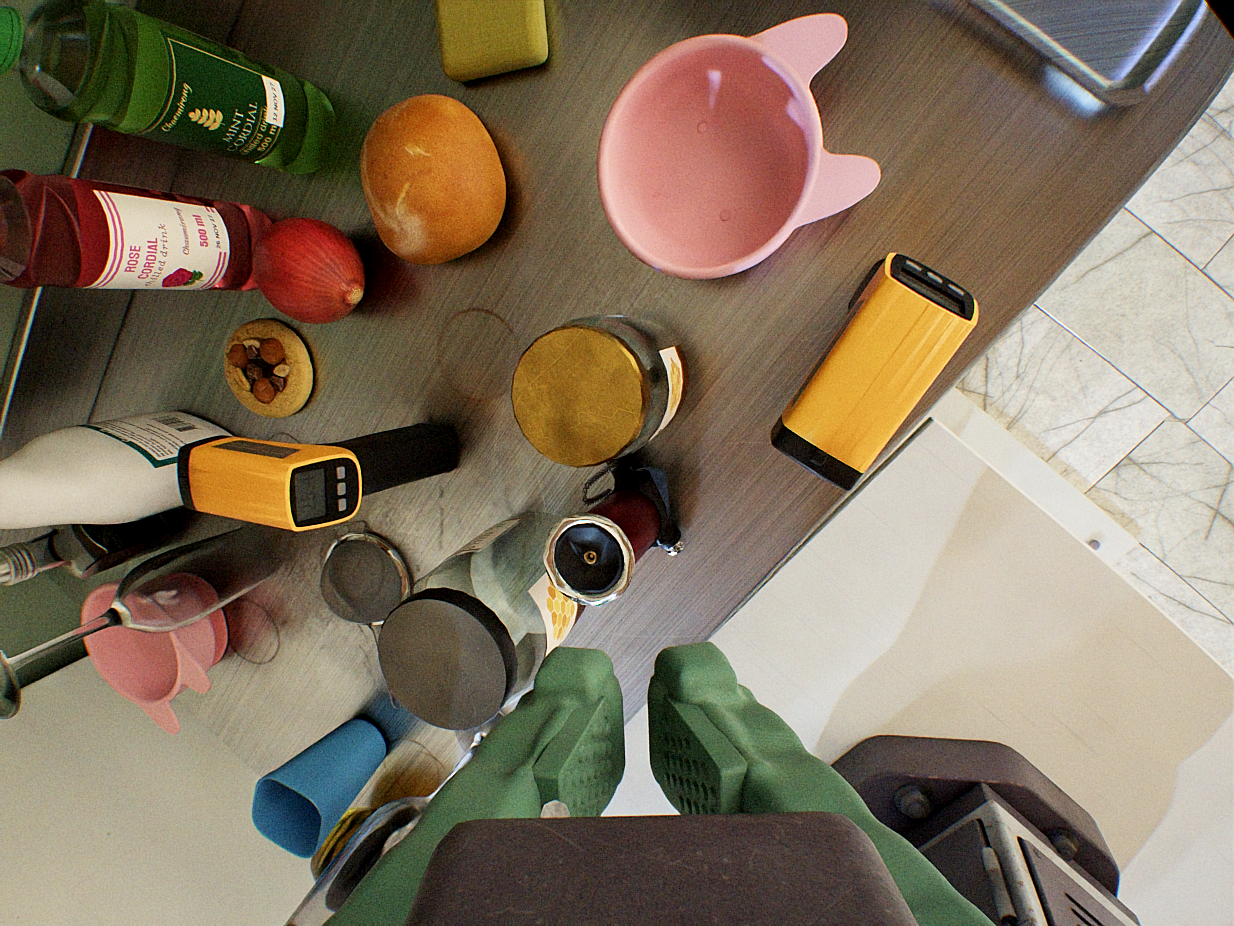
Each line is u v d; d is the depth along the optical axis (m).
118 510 0.456
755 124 0.361
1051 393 1.044
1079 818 0.442
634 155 0.382
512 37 0.391
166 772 0.785
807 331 0.403
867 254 0.383
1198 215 0.927
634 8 0.387
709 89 0.363
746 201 0.372
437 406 0.493
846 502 0.463
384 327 0.489
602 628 0.498
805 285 0.397
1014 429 1.072
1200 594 1.050
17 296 0.480
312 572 0.569
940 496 0.442
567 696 0.136
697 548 0.459
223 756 0.840
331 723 0.607
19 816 0.660
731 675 0.136
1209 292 0.946
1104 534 1.059
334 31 0.445
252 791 0.829
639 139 0.379
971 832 0.397
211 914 0.702
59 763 0.722
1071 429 1.048
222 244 0.442
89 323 0.534
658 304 0.426
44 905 0.615
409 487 0.518
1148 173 0.335
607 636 0.498
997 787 0.434
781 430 0.280
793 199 0.361
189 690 0.655
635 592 0.482
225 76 0.365
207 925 0.692
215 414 0.558
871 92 0.363
